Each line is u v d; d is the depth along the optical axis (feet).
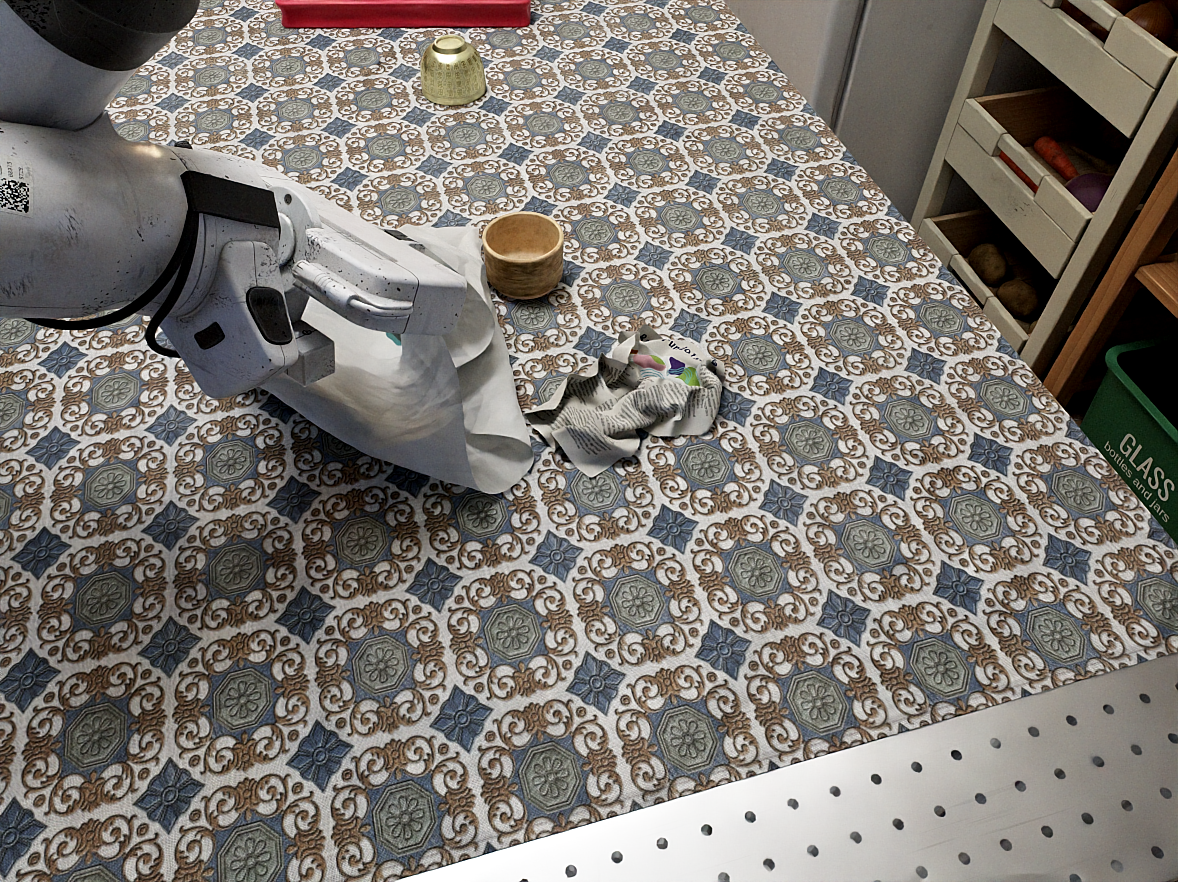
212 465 2.104
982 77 4.988
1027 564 1.953
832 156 2.940
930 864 1.565
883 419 2.215
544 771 1.658
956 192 5.935
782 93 3.188
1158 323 5.188
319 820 1.599
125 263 1.394
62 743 1.683
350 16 3.434
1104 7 4.032
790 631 1.845
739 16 5.815
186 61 3.290
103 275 1.374
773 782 1.653
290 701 1.739
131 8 1.248
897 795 1.640
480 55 3.339
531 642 1.824
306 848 1.569
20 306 1.331
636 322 2.428
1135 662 1.808
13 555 1.943
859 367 2.328
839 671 1.790
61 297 1.354
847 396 2.263
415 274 1.696
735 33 3.466
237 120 3.043
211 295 1.555
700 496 2.061
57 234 1.292
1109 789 1.650
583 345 2.370
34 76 1.304
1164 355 4.611
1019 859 1.572
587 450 2.090
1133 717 1.738
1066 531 2.009
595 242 2.645
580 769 1.661
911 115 5.371
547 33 3.452
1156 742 1.707
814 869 1.558
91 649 1.804
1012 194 4.829
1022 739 1.709
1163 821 1.615
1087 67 4.178
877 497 2.064
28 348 2.343
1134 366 4.611
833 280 2.546
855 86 5.117
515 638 1.829
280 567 1.930
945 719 1.729
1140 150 3.999
